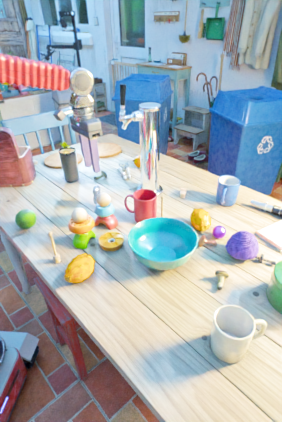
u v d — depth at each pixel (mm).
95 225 990
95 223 985
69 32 4994
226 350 567
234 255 823
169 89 2960
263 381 567
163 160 1435
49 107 3515
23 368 1220
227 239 925
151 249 880
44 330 1515
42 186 1229
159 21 3513
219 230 904
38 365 1363
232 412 524
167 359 605
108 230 971
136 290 758
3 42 5709
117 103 2823
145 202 943
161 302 725
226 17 2926
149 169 1100
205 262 841
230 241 835
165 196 1149
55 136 3729
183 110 3808
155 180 1134
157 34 3630
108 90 4812
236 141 2216
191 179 1266
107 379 1306
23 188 1217
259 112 2075
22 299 1683
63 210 1075
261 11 2545
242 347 556
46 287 1158
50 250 891
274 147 2300
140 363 598
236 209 1067
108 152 1496
